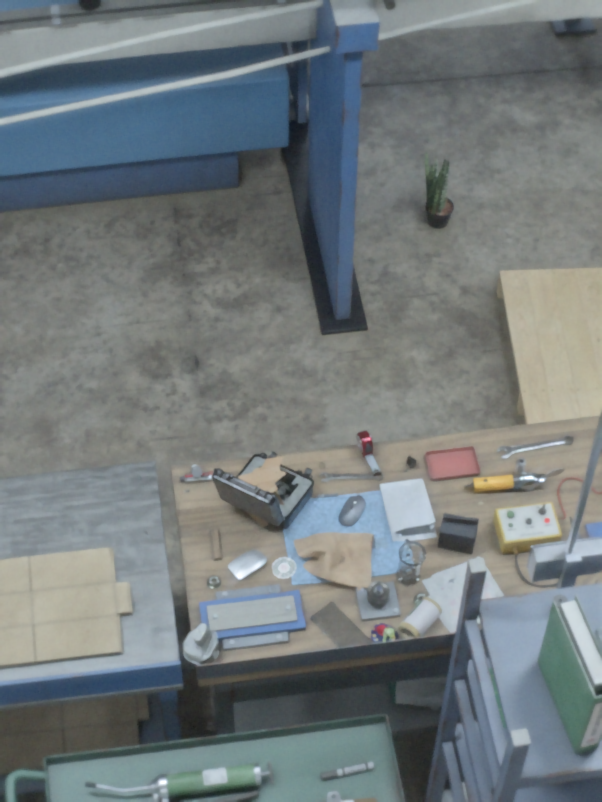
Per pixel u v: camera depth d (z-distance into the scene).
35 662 4.351
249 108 6.293
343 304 6.159
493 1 5.796
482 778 4.058
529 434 4.830
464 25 5.868
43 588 4.487
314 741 4.290
